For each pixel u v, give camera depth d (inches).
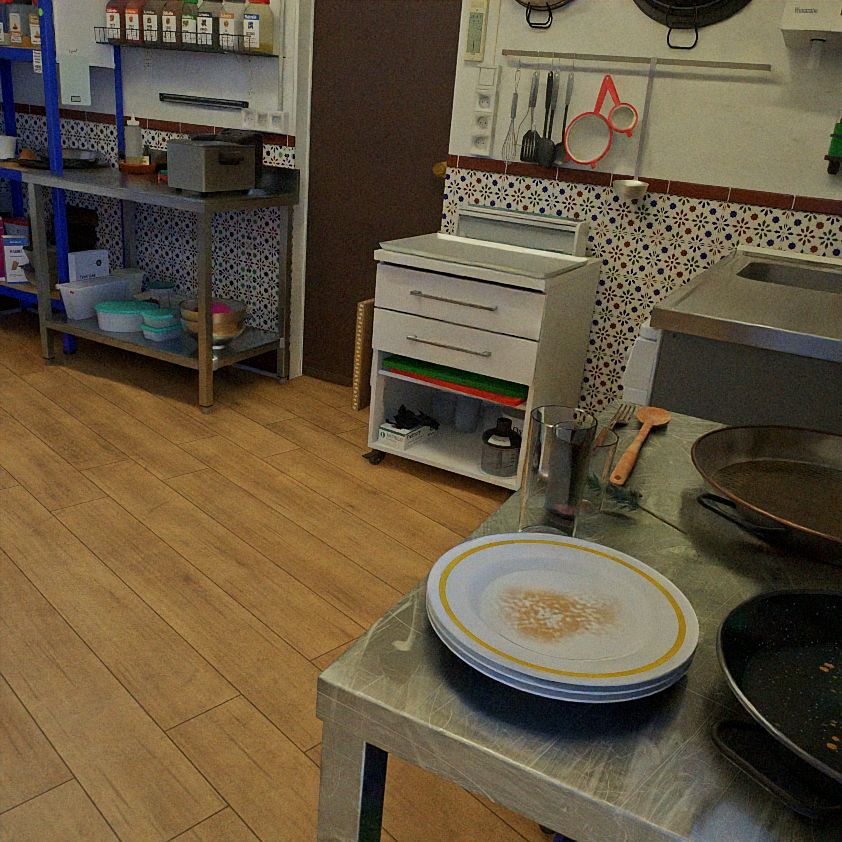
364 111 132.47
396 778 64.12
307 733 67.81
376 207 136.35
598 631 25.77
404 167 131.91
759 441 42.61
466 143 121.99
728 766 21.81
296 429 128.91
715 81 104.10
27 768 61.94
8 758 62.68
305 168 140.03
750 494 38.29
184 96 142.99
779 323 68.86
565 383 115.06
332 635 80.43
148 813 59.08
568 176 115.68
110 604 82.06
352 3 128.24
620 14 107.14
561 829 21.09
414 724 22.50
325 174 139.20
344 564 92.85
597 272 115.79
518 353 101.88
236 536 96.60
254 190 136.66
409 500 109.21
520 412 115.84
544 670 22.91
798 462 42.54
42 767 62.15
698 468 36.66
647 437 44.28
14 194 169.77
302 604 84.88
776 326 65.84
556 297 102.07
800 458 42.64
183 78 142.81
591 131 113.01
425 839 59.02
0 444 114.57
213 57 138.66
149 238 156.98
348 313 144.94
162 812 59.26
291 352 149.50
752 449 42.41
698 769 21.62
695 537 33.90
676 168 109.18
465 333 104.58
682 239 111.12
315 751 66.03
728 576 31.15
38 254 139.42
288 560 92.63
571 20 110.19
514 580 28.21
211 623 80.57
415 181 131.69
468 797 62.96
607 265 116.93
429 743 22.43
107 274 152.59
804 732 23.24
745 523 31.31
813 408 65.77
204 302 124.75
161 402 134.78
